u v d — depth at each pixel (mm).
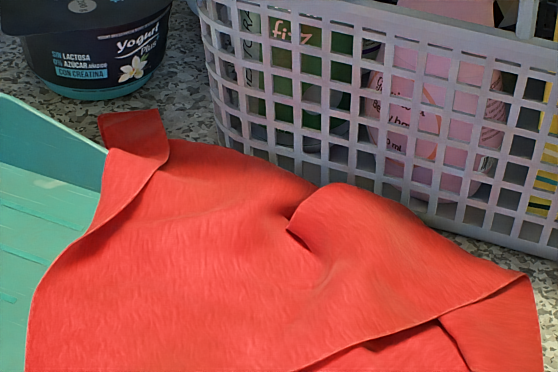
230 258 617
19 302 596
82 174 662
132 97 743
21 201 657
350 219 608
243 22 657
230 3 608
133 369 557
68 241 632
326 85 616
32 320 574
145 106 736
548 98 610
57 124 650
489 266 617
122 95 742
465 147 606
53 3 708
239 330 585
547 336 591
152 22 712
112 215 611
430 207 640
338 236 608
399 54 627
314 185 650
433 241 625
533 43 550
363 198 620
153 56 732
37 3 708
